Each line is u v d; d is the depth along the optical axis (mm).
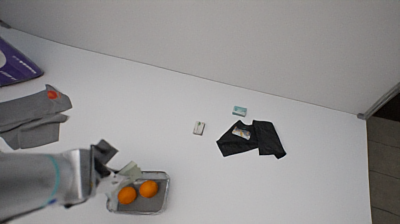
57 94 952
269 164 787
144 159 802
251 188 740
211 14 739
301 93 907
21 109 929
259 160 796
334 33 656
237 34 772
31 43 1165
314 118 896
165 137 852
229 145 828
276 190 736
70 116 912
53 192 346
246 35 763
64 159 380
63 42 1163
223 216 692
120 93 979
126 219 690
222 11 717
